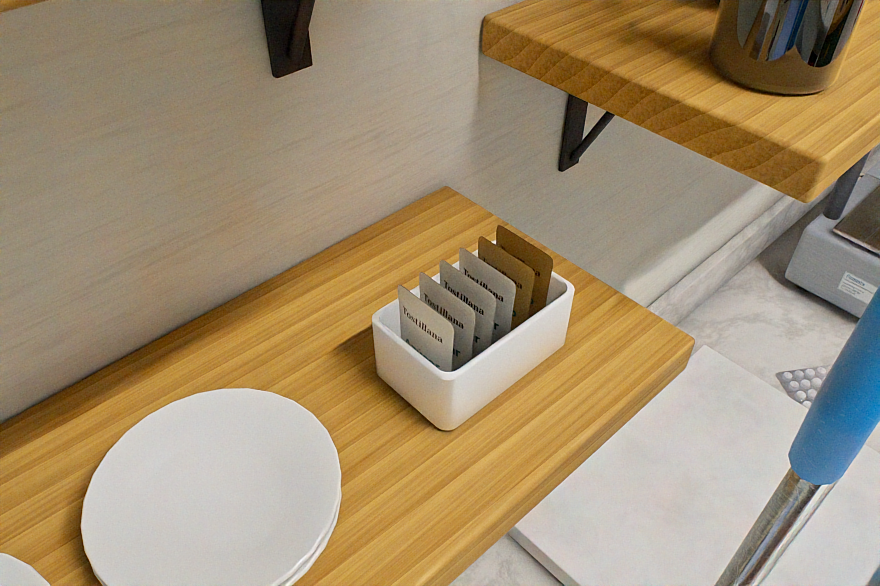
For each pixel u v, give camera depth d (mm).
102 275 382
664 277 998
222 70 370
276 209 444
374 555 329
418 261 479
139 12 325
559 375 408
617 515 816
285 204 447
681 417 917
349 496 351
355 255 483
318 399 394
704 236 1028
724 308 1112
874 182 1160
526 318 396
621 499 831
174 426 356
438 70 480
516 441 375
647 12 484
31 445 370
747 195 1070
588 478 852
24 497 348
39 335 374
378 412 388
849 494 836
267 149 416
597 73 431
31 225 341
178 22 340
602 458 872
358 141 463
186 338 427
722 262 1081
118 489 330
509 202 624
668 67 424
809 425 315
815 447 317
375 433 378
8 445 370
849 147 371
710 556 780
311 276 467
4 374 371
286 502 331
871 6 500
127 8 321
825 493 845
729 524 808
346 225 495
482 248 395
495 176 589
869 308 273
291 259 475
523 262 396
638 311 446
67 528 336
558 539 795
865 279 1037
